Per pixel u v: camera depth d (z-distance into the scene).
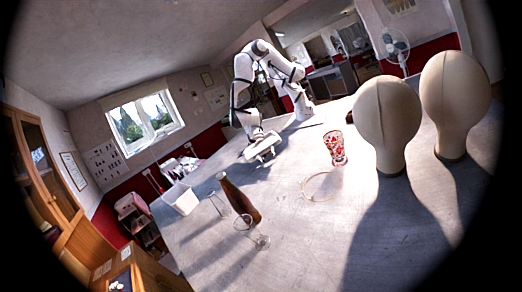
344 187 0.335
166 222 0.458
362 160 0.387
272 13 1.938
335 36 5.066
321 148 0.588
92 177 1.021
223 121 2.791
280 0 1.649
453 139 0.139
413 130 0.190
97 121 1.312
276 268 0.190
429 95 0.185
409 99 0.192
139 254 0.390
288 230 0.288
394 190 0.220
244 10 1.561
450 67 0.126
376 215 0.198
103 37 0.694
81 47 0.589
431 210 0.111
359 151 0.433
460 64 0.105
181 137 2.249
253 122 0.749
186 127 2.374
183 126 2.311
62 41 0.414
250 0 1.386
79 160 0.907
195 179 0.820
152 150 1.821
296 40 5.722
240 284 0.166
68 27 0.391
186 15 1.126
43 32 0.257
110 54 0.910
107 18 0.589
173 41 1.439
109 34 0.717
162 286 0.277
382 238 0.142
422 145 0.256
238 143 1.163
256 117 0.746
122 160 1.402
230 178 0.689
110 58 0.954
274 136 0.672
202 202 0.556
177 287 0.350
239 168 0.758
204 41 1.903
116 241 0.617
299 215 0.323
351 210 0.253
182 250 0.295
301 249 0.218
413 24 0.946
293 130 0.920
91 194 0.781
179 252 0.286
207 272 0.209
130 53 1.117
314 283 0.127
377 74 3.242
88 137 1.158
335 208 0.286
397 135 0.210
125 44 0.951
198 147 2.422
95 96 1.288
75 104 1.043
